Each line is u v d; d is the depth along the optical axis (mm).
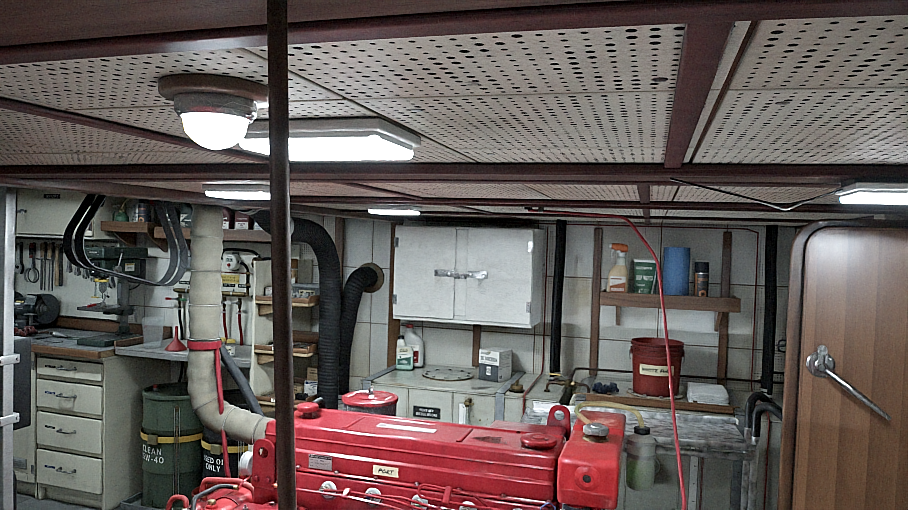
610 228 3354
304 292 3322
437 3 312
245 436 2088
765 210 1754
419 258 3313
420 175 1093
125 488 3750
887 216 1804
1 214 1712
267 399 3245
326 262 3163
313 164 1090
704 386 3025
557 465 1583
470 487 1602
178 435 3635
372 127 651
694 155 878
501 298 3201
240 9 328
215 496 1880
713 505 2736
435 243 3289
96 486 3591
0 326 1717
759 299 3165
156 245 4110
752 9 293
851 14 293
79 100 611
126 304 3905
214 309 2151
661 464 2792
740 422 2701
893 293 1487
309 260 3765
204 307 2133
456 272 3279
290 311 326
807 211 1725
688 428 2382
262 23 349
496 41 394
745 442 2224
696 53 379
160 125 746
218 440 3508
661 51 401
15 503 1767
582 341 3398
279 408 328
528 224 3468
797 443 1578
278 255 320
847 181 925
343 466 1695
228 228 3746
